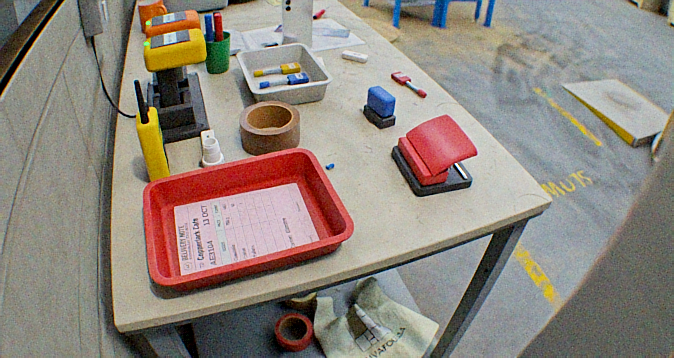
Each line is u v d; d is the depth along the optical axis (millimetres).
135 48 1046
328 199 581
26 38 386
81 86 584
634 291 143
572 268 1626
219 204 605
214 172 607
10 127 296
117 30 1011
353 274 549
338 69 945
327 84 810
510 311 1477
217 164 656
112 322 502
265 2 1315
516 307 1490
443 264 1655
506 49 3397
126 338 546
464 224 601
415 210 620
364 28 1150
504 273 1618
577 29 4274
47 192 376
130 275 508
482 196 647
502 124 2454
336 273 534
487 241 1749
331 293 1256
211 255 535
